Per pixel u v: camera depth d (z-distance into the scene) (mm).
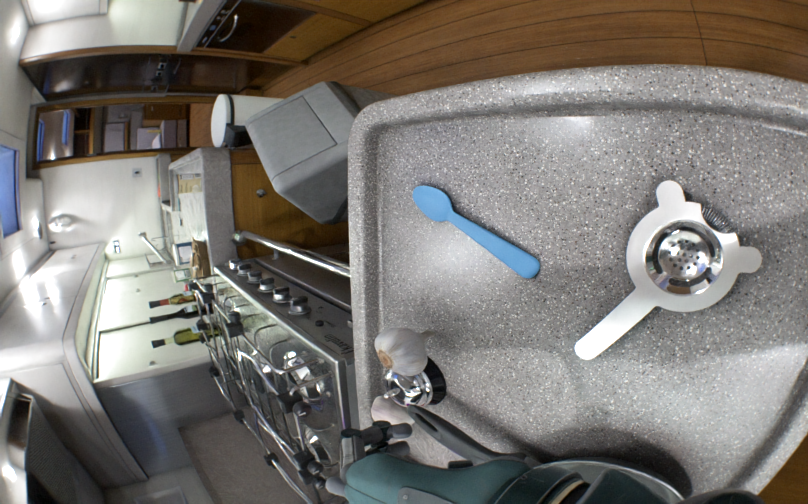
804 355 112
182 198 1556
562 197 251
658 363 208
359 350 449
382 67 1633
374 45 1644
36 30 750
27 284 1126
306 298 702
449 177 329
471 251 326
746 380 152
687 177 179
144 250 2568
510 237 292
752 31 458
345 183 908
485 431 347
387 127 371
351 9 1339
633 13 754
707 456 167
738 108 126
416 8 1388
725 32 543
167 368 990
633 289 220
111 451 792
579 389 261
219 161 1017
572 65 974
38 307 898
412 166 362
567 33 947
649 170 198
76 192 2026
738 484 124
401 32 1490
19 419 397
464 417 368
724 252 157
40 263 1541
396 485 148
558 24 958
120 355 1027
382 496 148
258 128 875
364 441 223
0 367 487
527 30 1049
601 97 189
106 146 4234
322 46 1824
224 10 1173
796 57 358
